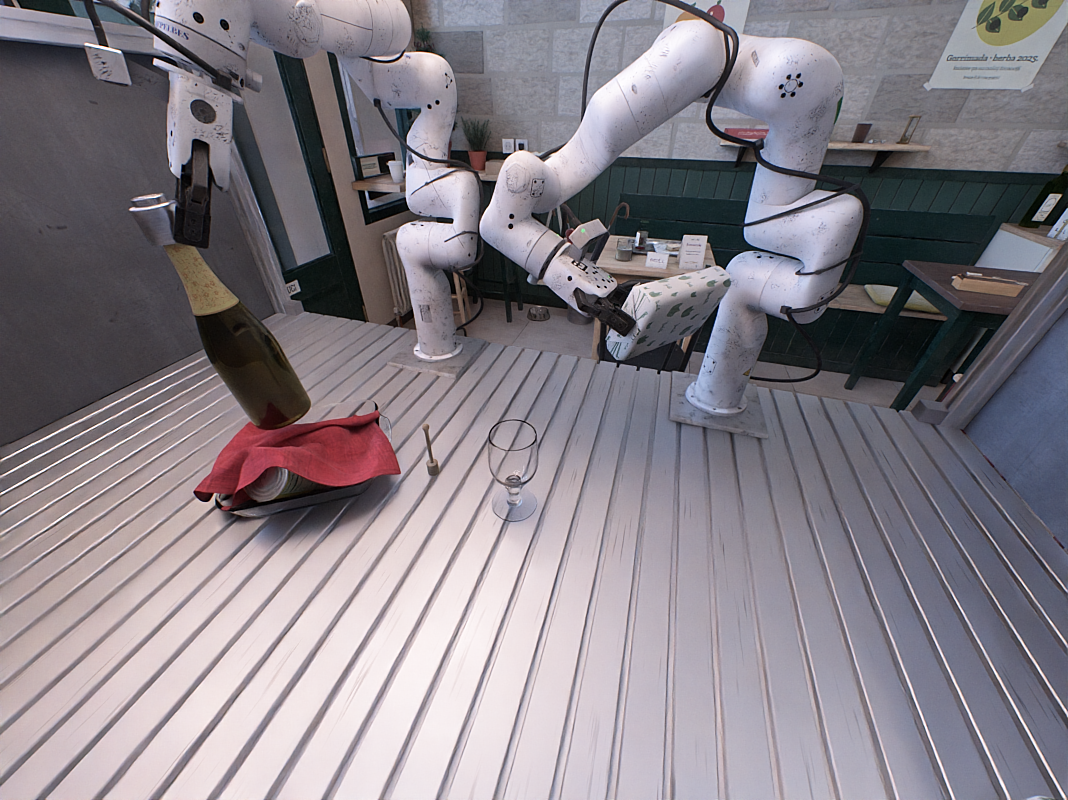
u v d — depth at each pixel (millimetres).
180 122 407
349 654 472
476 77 2607
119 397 883
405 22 650
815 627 502
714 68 501
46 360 788
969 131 2086
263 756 398
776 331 2527
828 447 773
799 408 891
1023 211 2192
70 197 777
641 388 932
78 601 520
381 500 658
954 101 2044
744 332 735
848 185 550
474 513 641
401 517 631
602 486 688
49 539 593
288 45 467
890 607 524
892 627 503
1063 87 1914
